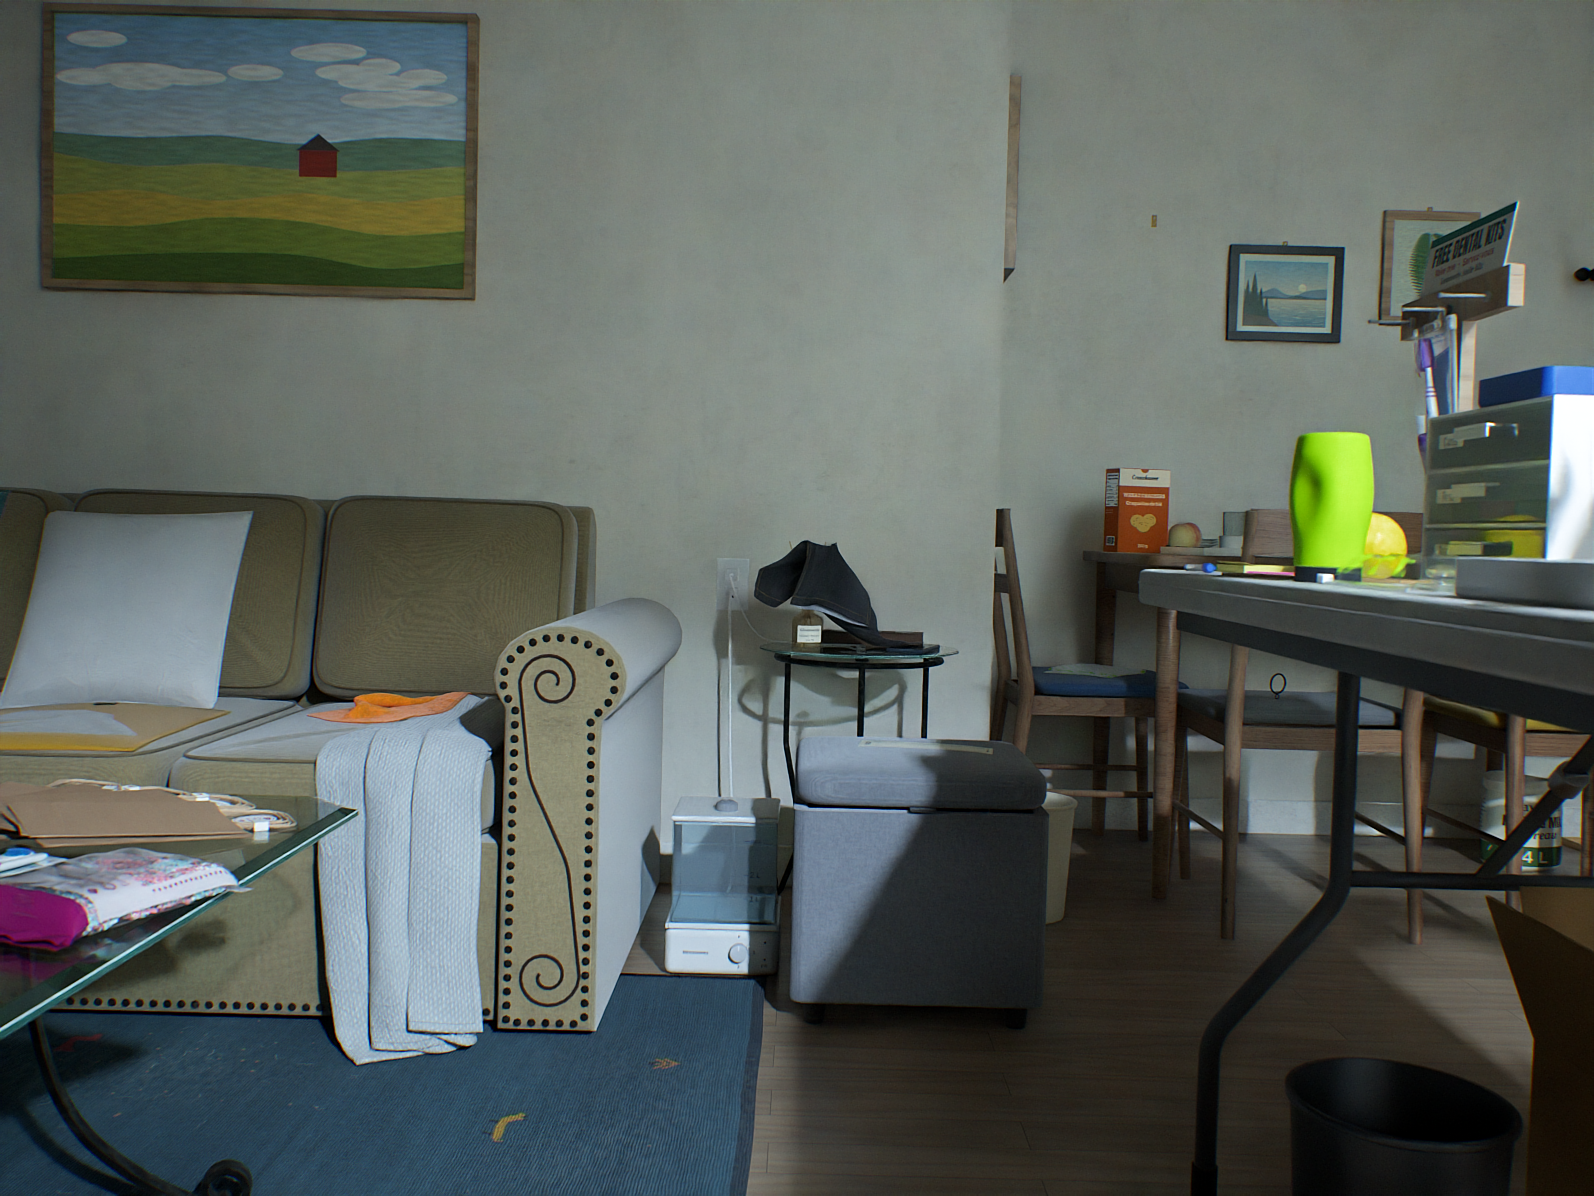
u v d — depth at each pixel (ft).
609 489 9.809
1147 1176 5.504
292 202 9.649
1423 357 5.118
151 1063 6.331
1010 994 7.034
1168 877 10.195
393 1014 6.448
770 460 9.799
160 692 8.146
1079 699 10.415
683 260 9.740
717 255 9.739
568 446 9.797
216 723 7.824
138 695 8.163
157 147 9.634
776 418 9.786
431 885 6.531
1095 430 12.041
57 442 9.800
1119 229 11.967
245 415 9.790
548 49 9.679
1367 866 10.987
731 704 9.873
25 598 8.780
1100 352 12.012
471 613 8.673
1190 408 12.032
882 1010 7.355
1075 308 11.997
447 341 9.766
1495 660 2.681
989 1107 6.134
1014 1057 6.734
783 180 9.716
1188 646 12.120
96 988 6.823
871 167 9.711
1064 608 12.107
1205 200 11.956
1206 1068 5.241
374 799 6.588
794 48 9.677
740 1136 5.686
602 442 9.795
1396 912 9.614
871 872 7.008
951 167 9.710
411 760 6.671
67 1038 6.607
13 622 8.728
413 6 9.668
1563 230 11.963
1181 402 12.030
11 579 8.765
